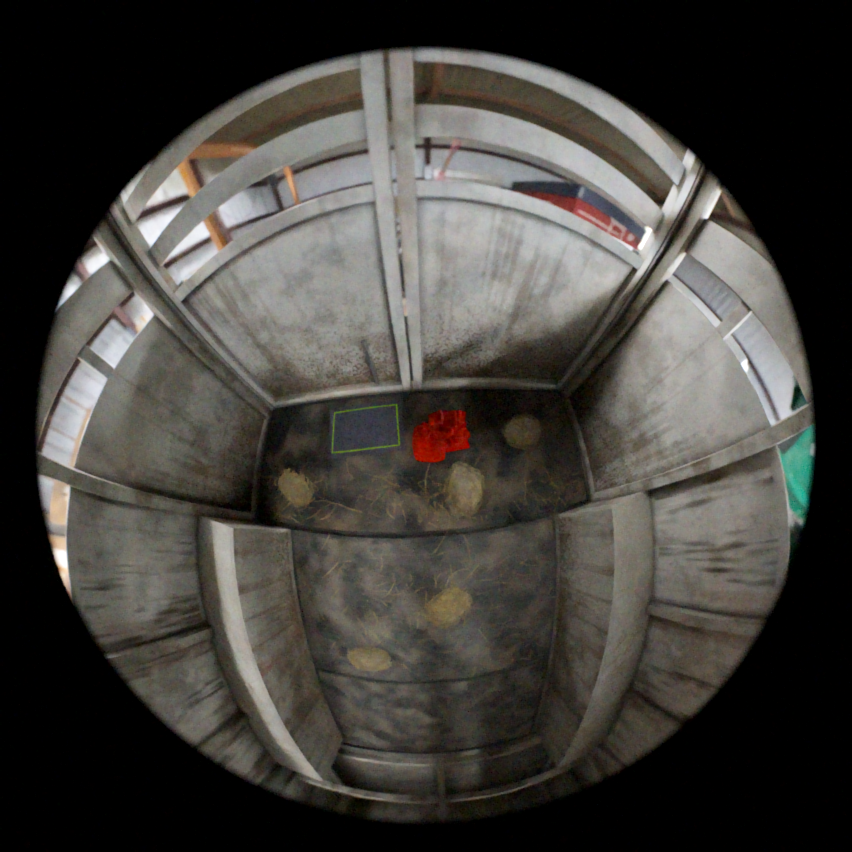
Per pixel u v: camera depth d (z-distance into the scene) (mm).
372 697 354
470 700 344
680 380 266
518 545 739
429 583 687
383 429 955
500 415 987
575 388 943
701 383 176
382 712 292
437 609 590
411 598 656
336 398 1058
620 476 626
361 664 442
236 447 741
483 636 554
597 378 759
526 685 353
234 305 381
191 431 434
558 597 598
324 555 722
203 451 503
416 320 638
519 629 550
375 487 854
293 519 780
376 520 799
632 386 526
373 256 401
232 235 1534
